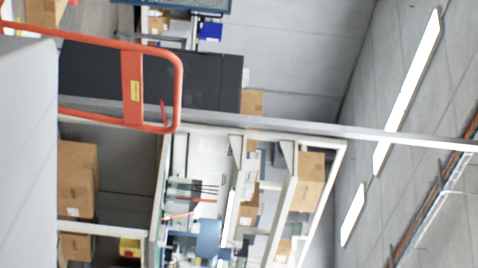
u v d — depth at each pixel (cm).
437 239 585.0
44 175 7.8
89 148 431.8
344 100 1092.6
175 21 975.6
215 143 445.7
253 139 480.2
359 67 1002.5
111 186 499.3
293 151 430.8
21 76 6.4
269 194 1081.2
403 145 727.7
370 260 809.5
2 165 6.1
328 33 984.5
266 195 1079.7
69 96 429.6
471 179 523.7
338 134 435.0
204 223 476.4
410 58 735.7
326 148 1140.0
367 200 862.3
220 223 477.5
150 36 751.4
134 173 484.0
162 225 411.8
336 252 1017.4
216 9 624.6
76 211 442.4
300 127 432.1
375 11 932.2
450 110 590.6
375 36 917.4
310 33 986.9
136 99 263.1
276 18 968.8
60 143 431.8
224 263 512.7
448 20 619.2
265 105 1117.4
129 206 519.4
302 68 1044.6
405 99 721.9
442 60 626.3
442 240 572.1
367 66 948.8
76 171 422.1
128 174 485.5
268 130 1150.1
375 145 853.5
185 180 444.7
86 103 427.7
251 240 1010.4
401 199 711.6
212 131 432.3
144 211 523.6
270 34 993.8
